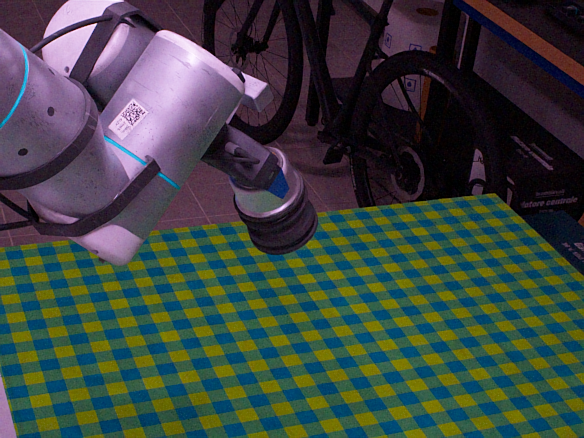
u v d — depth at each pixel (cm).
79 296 177.2
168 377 161.5
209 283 184.0
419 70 315.1
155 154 99.7
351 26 529.6
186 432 151.6
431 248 200.8
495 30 296.8
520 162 324.4
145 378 160.8
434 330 178.4
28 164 89.9
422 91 369.4
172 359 165.3
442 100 332.4
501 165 294.7
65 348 165.2
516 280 194.0
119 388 158.3
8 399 154.0
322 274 189.7
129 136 99.4
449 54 325.0
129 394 157.4
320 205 373.2
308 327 175.8
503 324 181.7
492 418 160.4
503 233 208.2
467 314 183.3
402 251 198.9
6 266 182.7
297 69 369.0
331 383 163.9
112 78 104.5
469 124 393.7
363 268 192.7
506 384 167.8
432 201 216.6
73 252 188.3
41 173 90.8
